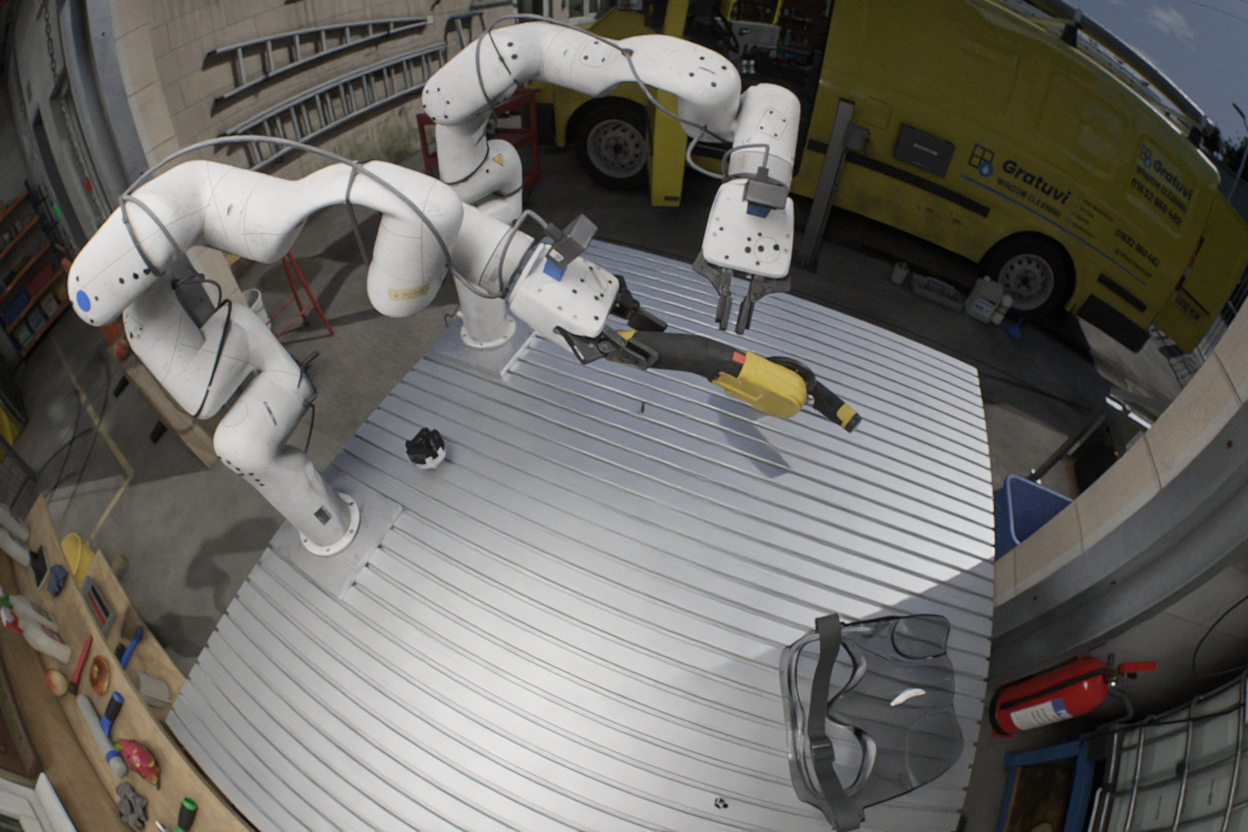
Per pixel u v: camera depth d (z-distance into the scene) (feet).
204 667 1.806
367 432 2.895
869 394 3.264
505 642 2.156
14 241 5.097
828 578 2.393
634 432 2.977
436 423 2.961
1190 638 1.563
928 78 5.849
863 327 3.739
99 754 1.407
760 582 2.385
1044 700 2.331
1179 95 2.746
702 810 1.668
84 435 5.596
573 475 2.764
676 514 2.628
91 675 1.747
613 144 9.694
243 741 1.627
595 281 1.688
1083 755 2.245
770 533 2.564
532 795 1.696
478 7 11.613
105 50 1.374
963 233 7.698
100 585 3.429
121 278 0.809
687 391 3.193
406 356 6.915
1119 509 1.725
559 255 1.460
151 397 4.170
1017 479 3.615
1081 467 4.899
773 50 12.648
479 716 1.914
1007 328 8.195
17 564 2.055
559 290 1.591
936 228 7.961
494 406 3.061
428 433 2.668
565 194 10.371
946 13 4.778
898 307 8.252
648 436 2.955
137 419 5.938
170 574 4.367
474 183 2.370
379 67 9.378
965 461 2.897
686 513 2.649
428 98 1.716
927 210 7.770
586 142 9.774
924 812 1.531
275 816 1.392
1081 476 4.849
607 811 1.693
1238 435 0.809
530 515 2.594
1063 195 5.829
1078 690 2.016
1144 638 1.860
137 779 1.452
